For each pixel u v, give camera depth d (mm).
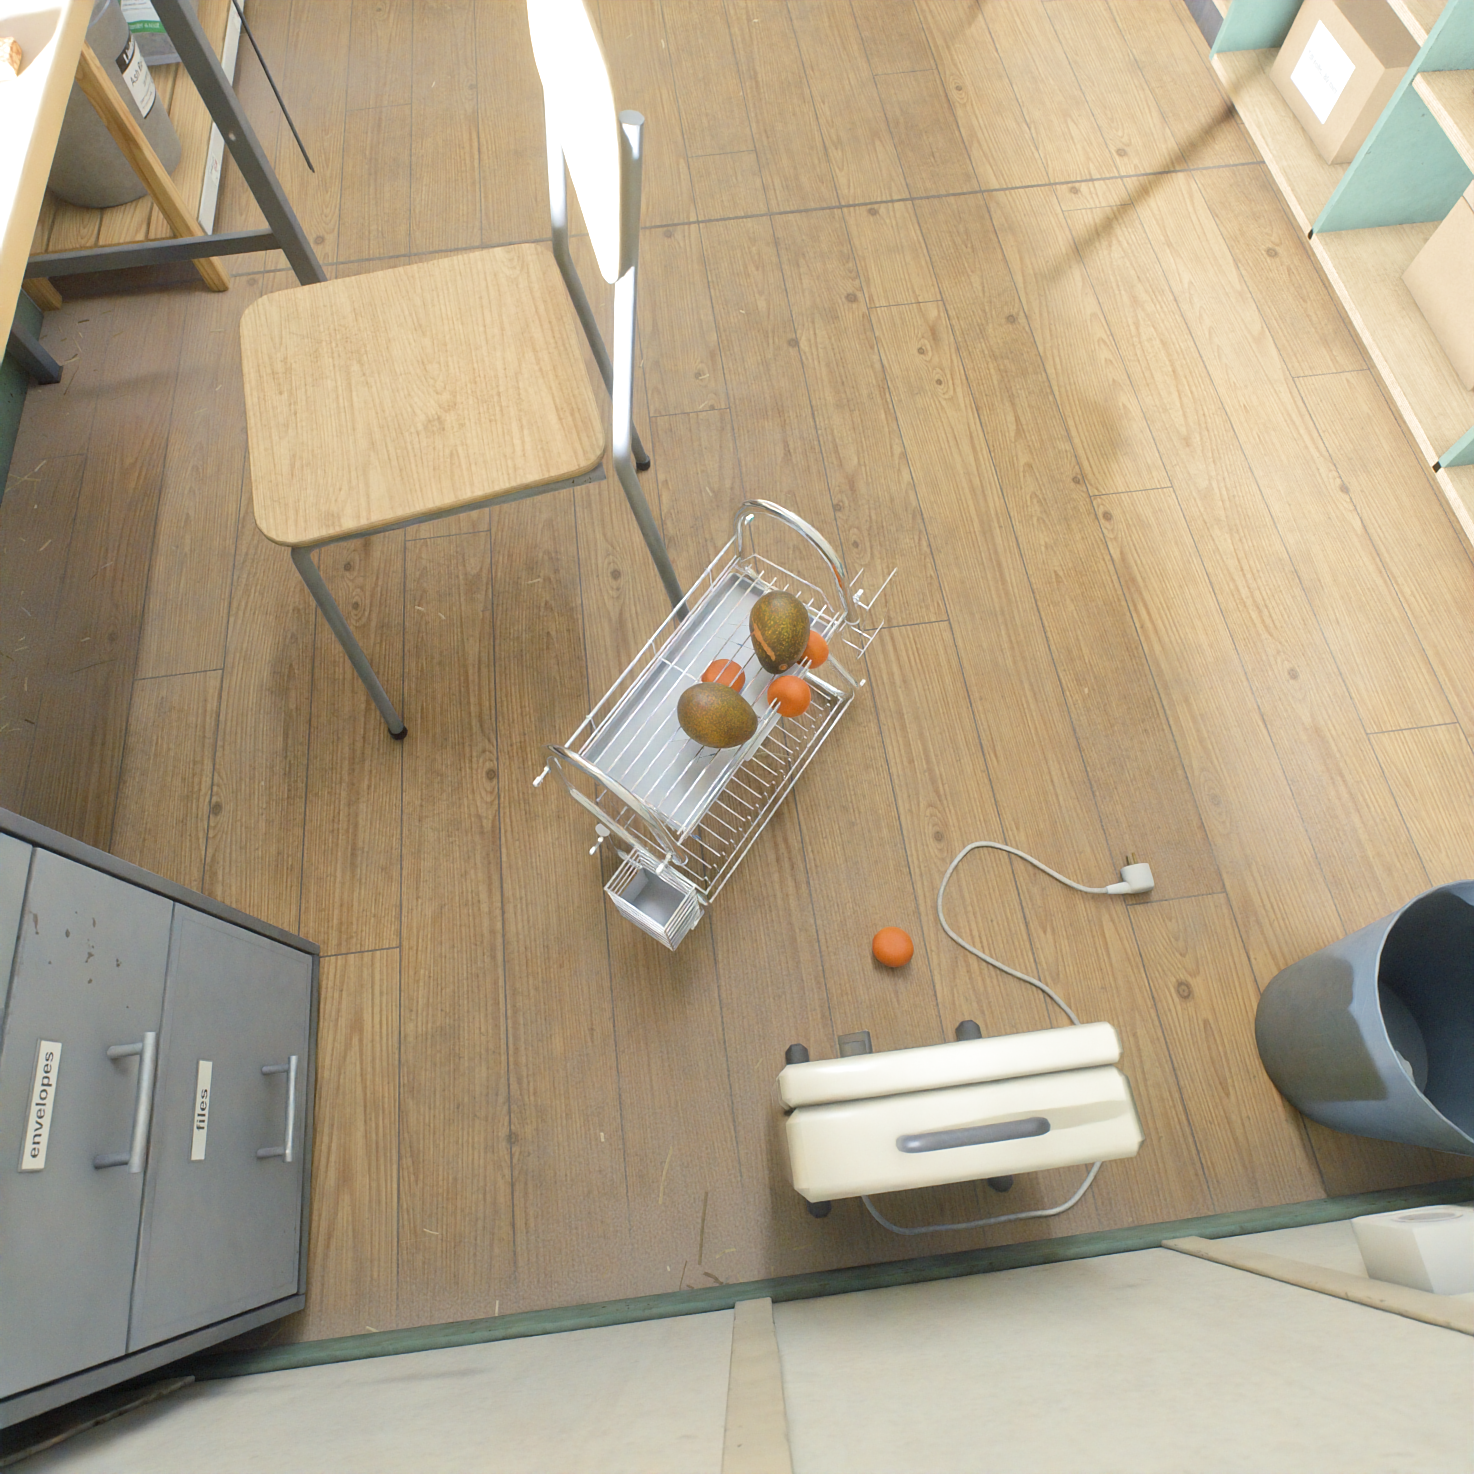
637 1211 1105
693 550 1470
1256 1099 1131
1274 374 1577
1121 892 1216
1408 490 1475
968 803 1292
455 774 1333
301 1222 1061
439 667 1402
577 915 1248
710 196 1791
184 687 1403
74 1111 722
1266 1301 712
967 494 1497
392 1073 1176
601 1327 978
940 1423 544
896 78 1916
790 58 1952
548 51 828
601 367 1302
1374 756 1300
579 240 1754
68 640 1442
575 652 1405
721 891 1255
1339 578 1415
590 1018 1195
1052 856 1259
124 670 1417
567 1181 1121
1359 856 1245
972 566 1443
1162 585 1420
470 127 1895
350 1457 635
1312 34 1627
